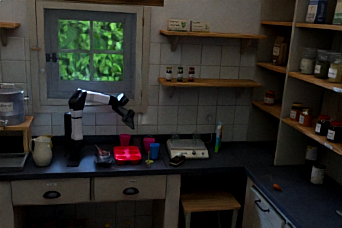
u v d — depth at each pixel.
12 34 2.443
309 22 2.216
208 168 2.444
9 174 2.183
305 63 2.262
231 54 2.796
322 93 2.456
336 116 2.328
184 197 2.575
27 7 2.399
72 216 2.880
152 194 2.424
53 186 2.267
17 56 2.483
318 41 2.348
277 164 2.532
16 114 2.346
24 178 2.201
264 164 2.546
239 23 2.748
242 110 2.941
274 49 2.658
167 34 2.448
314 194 2.143
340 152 1.869
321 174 2.258
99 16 2.670
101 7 2.494
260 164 2.542
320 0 2.135
